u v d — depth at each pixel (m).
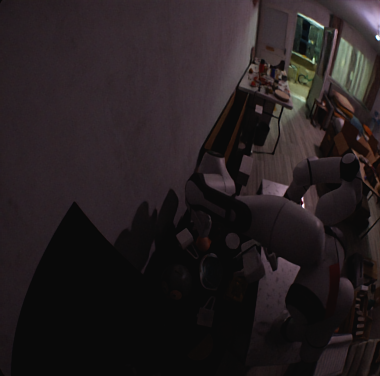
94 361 0.390
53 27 0.112
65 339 0.250
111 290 0.480
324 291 0.194
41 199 0.206
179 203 1.016
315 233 0.222
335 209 0.398
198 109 0.859
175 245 0.804
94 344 0.396
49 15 0.088
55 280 0.240
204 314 0.593
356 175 0.345
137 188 0.543
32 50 0.095
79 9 0.138
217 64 0.919
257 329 0.600
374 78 1.242
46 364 0.136
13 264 0.130
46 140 0.194
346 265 1.120
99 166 0.352
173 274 0.605
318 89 2.565
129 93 0.370
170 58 0.473
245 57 1.866
